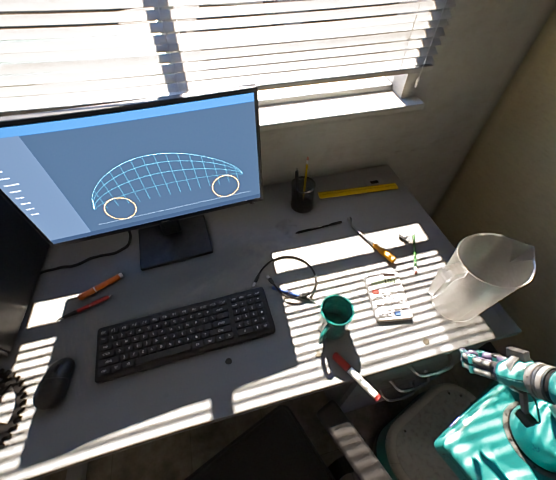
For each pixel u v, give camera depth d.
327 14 0.764
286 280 0.893
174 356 0.737
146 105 0.629
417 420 1.100
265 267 0.921
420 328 0.802
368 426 1.299
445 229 1.572
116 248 0.963
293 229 1.019
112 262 0.928
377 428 1.295
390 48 0.864
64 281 0.885
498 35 0.962
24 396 0.694
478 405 0.764
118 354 0.734
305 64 0.840
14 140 0.600
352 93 1.050
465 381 1.417
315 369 0.734
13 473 0.610
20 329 0.793
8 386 0.703
